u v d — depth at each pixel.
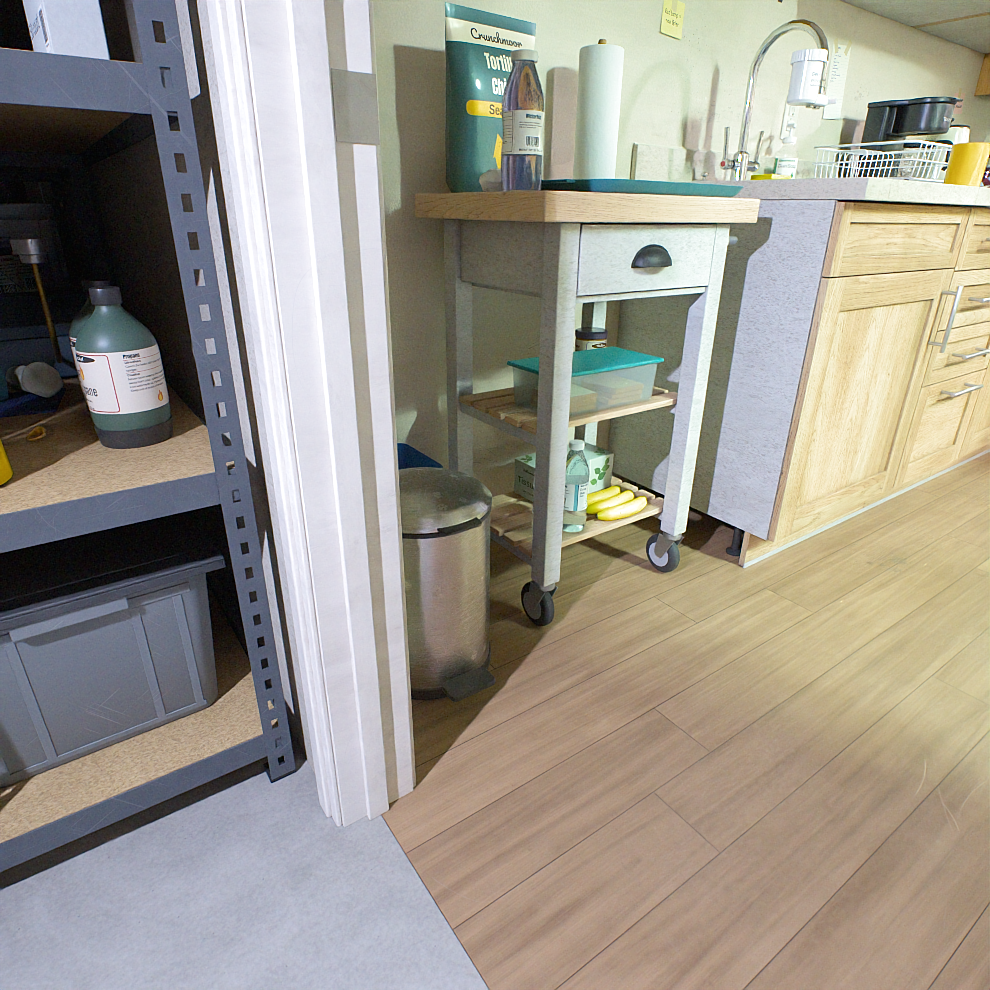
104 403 0.828
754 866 0.883
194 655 0.957
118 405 0.831
